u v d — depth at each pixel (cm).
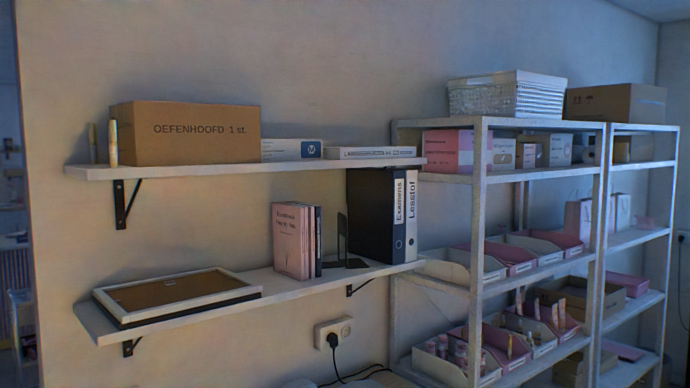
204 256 137.3
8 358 392.8
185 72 129.4
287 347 158.6
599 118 242.9
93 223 118.1
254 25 141.1
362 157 139.2
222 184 139.0
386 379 171.3
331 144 163.1
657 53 342.5
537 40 240.2
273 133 148.3
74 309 114.9
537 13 238.1
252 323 149.3
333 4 158.6
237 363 147.1
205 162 110.4
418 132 190.2
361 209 161.0
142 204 125.2
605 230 212.7
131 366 126.9
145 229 126.2
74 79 112.9
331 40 159.4
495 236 212.4
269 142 125.3
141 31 121.4
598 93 242.4
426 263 175.1
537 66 242.3
